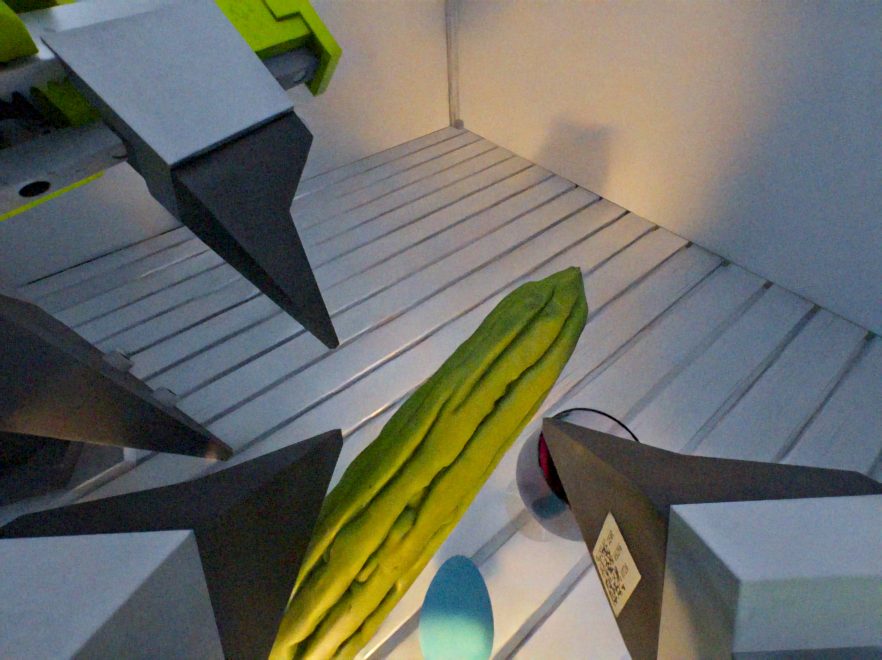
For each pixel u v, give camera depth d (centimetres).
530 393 9.3
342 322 47.9
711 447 34.5
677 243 54.2
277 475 6.8
